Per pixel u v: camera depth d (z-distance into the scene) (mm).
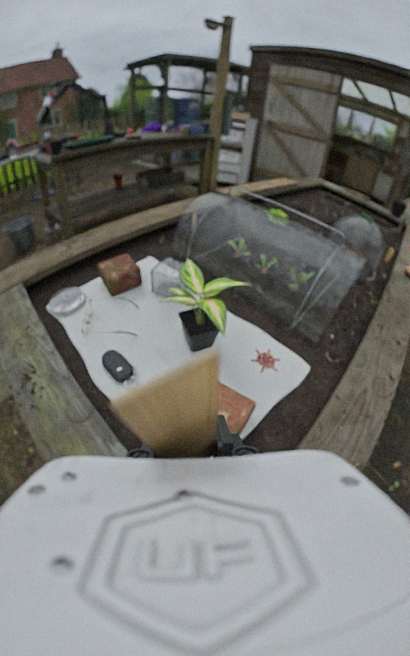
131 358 553
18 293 572
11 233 1659
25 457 789
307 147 2665
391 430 1011
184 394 59
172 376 51
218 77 1702
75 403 394
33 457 800
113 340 583
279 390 528
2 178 4216
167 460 69
